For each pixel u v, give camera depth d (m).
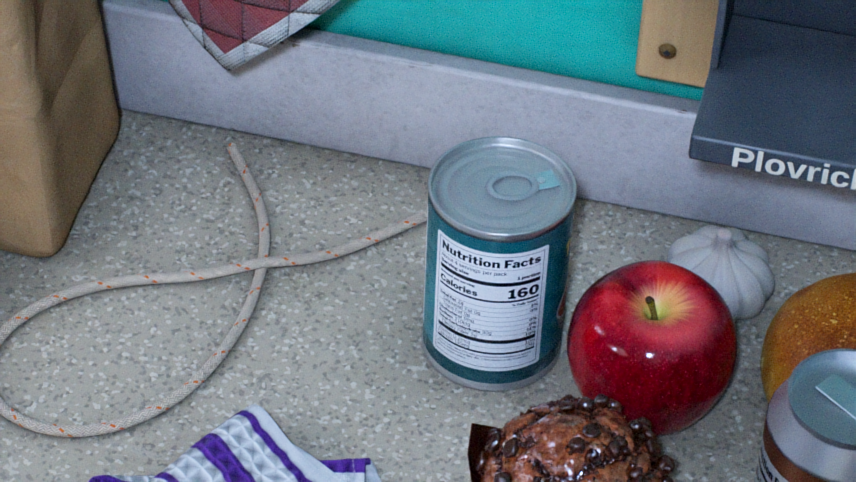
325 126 1.214
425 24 1.172
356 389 1.099
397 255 1.168
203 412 1.086
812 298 1.071
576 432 0.971
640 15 1.133
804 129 1.024
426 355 1.114
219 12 1.117
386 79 1.182
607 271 1.163
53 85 1.113
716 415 1.093
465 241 1.040
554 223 1.038
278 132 1.226
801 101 1.039
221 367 1.108
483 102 1.175
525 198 1.054
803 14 1.076
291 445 1.050
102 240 1.170
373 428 1.081
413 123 1.197
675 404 1.041
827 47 1.068
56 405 1.087
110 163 1.213
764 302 1.128
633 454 0.976
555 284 1.070
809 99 1.040
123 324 1.127
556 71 1.170
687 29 1.107
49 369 1.104
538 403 1.096
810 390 0.944
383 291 1.149
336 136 1.217
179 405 1.089
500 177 1.062
